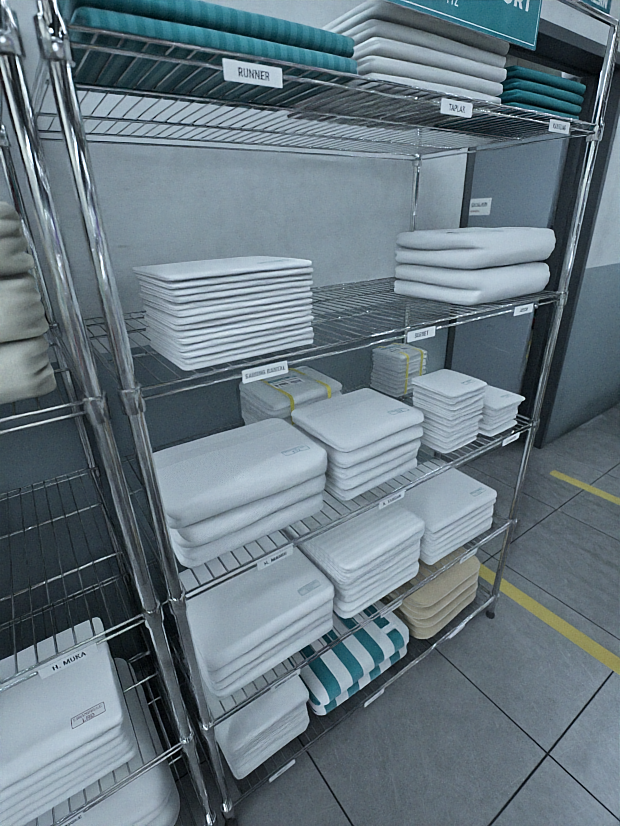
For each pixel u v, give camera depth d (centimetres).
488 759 125.7
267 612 100.6
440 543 130.6
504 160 255.1
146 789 97.0
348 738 132.5
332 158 129.6
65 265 48.3
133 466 126.6
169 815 100.7
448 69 73.6
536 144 237.4
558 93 91.3
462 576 149.8
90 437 116.5
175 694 81.9
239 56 51.5
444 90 73.8
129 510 63.4
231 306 64.4
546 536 212.8
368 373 170.3
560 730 132.1
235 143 109.4
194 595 76.9
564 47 175.3
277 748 116.6
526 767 123.4
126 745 82.5
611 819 111.4
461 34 71.7
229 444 91.7
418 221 158.2
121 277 107.5
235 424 138.9
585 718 134.9
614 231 249.0
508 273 103.7
